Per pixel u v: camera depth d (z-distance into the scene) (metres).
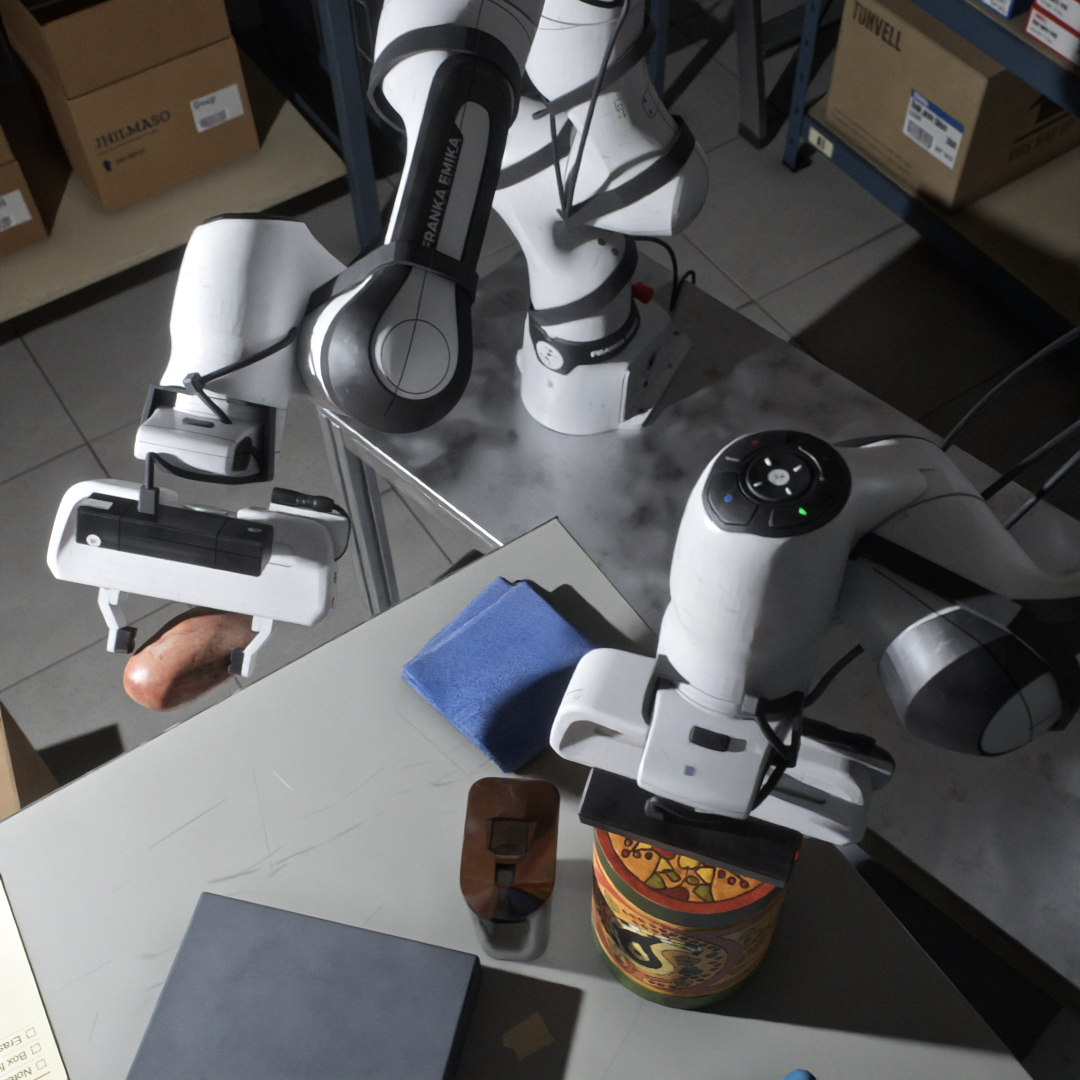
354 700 1.203
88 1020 1.050
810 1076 0.896
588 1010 1.048
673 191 1.327
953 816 1.345
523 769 1.163
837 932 1.080
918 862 1.319
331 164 2.600
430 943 1.079
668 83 3.058
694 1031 1.039
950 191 2.557
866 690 1.425
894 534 0.708
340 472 1.759
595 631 1.240
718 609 0.698
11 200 2.400
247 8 2.994
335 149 2.655
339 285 0.949
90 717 2.175
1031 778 1.367
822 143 2.759
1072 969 1.259
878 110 2.613
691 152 1.330
